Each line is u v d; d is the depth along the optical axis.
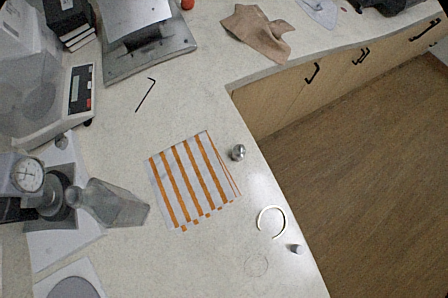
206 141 0.460
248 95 0.707
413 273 1.174
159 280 0.376
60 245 0.334
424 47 1.700
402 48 1.198
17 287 0.320
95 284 0.345
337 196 1.349
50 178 0.335
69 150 0.400
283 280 0.387
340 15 0.677
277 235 0.417
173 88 0.506
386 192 1.368
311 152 1.435
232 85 0.538
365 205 1.332
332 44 0.599
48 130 0.391
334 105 1.569
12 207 0.227
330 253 1.225
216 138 0.473
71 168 0.381
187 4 0.571
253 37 0.542
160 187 0.430
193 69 0.525
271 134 1.459
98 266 0.369
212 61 0.536
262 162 0.462
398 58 1.491
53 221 0.322
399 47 1.124
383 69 1.591
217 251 0.403
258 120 1.021
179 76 0.517
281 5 0.645
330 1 0.686
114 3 0.420
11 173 0.214
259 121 1.044
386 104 1.646
